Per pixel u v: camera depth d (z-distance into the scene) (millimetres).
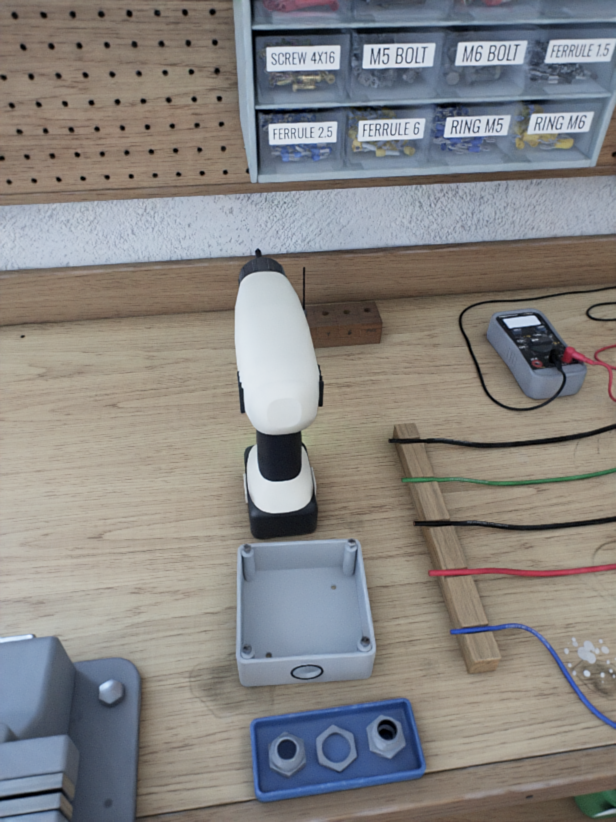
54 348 761
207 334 785
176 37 598
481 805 442
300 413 443
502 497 609
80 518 584
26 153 651
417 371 740
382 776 422
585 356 764
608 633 511
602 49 516
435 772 438
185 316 811
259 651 493
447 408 696
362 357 757
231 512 592
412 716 449
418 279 829
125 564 550
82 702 453
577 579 546
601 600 532
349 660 457
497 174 735
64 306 783
